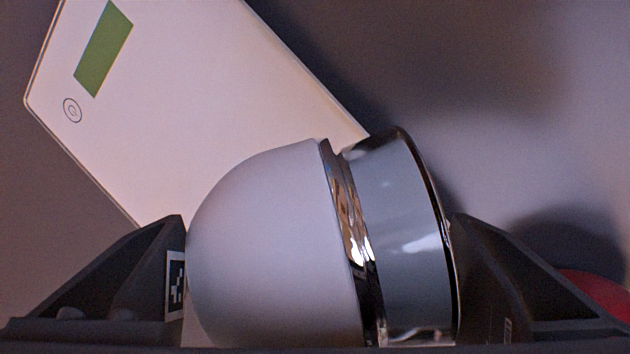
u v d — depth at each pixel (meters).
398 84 0.205
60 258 0.390
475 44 0.184
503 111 0.192
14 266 0.437
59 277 0.407
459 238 0.117
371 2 0.193
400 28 0.193
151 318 0.099
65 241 0.374
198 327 0.351
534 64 0.179
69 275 0.397
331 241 0.104
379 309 0.110
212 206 0.118
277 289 0.103
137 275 0.093
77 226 0.356
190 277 0.117
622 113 0.173
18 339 0.059
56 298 0.097
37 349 0.055
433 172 0.217
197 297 0.115
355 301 0.103
